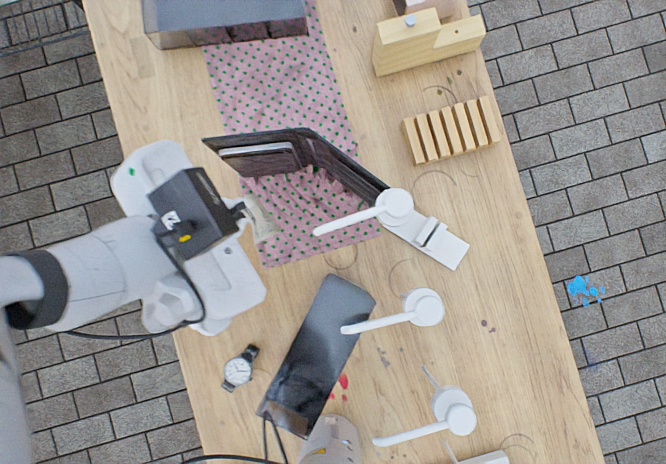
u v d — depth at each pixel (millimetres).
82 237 439
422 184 838
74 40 1766
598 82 1758
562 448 819
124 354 1719
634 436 1706
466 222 835
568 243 1734
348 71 846
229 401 823
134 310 1728
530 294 830
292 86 844
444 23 849
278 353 826
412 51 773
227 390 782
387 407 822
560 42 1764
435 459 818
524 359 825
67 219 1739
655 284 1731
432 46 776
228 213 441
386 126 842
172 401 1712
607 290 1727
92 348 1720
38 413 1711
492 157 839
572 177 1744
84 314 415
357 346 826
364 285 831
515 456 819
